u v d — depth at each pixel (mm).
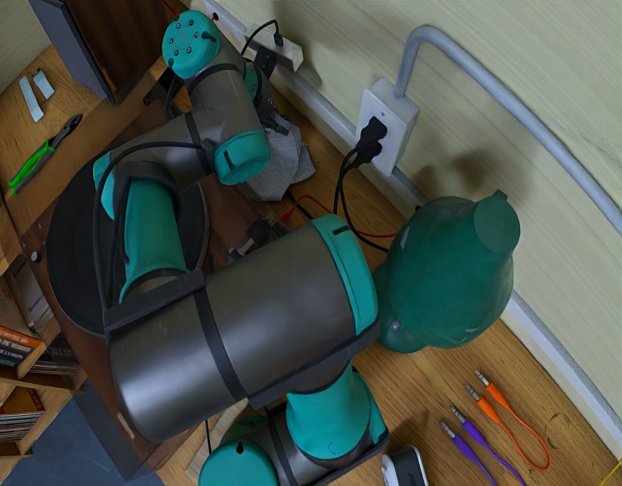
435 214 356
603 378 497
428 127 511
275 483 376
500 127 411
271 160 719
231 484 372
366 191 721
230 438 515
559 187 389
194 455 570
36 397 1227
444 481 567
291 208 654
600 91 282
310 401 300
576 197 376
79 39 591
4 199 713
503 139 418
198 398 218
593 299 435
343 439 363
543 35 299
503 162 439
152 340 217
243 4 673
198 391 217
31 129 752
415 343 621
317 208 707
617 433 504
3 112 769
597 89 284
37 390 1247
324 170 732
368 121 542
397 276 380
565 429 590
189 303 229
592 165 335
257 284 230
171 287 235
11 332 842
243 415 584
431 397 609
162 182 340
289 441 399
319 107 672
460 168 510
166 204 333
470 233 297
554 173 384
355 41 514
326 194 717
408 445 556
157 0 716
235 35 741
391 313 626
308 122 765
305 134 756
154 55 791
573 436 585
